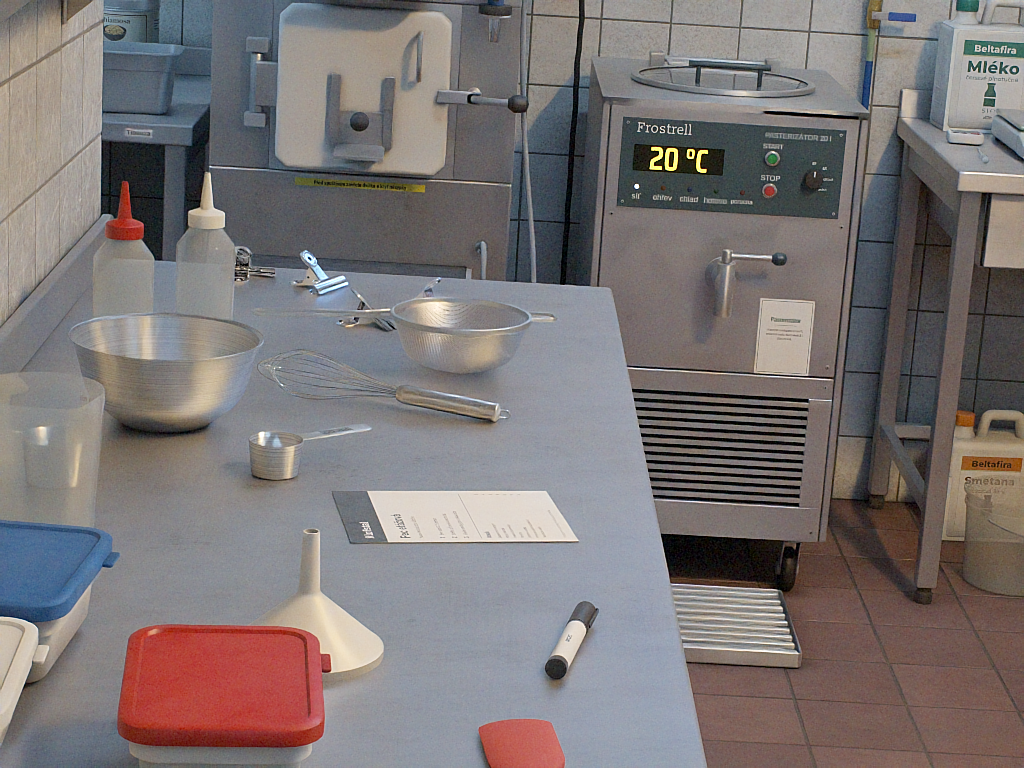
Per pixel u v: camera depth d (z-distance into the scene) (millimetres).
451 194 4249
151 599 1893
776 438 4460
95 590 1905
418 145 4172
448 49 4128
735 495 4490
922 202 5061
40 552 1776
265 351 2700
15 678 1529
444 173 4238
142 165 5027
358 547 2050
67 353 2635
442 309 2728
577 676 1790
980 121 4819
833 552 4870
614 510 2199
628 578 2016
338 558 2018
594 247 4358
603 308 3028
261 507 2141
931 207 4927
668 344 4409
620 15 4949
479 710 1713
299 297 2979
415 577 1984
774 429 4456
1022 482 4972
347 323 2859
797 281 4378
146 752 1481
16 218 2562
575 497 2231
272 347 2721
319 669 1578
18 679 1530
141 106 4359
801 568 4758
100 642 1795
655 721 1714
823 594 4613
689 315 4394
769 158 4306
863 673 4213
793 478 4495
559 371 2696
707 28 4958
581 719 1709
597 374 2693
